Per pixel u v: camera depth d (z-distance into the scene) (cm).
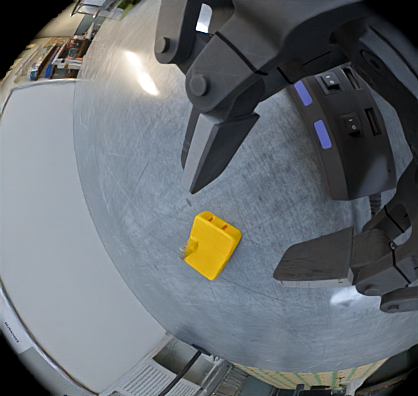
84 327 24.8
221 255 11.5
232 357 26.6
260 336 15.9
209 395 53.0
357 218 6.8
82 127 29.0
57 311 19.0
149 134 13.3
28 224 20.1
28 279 13.6
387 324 5.1
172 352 71.3
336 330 9.3
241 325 16.8
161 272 22.1
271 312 13.0
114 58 12.8
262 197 9.8
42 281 19.1
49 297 18.9
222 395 62.1
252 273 12.4
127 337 36.1
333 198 6.0
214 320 19.9
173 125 11.4
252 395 78.0
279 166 8.6
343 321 8.7
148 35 8.4
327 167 5.7
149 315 49.4
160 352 65.4
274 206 9.6
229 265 13.5
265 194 9.7
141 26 7.8
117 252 35.3
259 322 14.6
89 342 22.3
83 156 32.5
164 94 10.7
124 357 28.9
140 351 35.9
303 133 7.1
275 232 10.2
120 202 21.9
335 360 10.3
